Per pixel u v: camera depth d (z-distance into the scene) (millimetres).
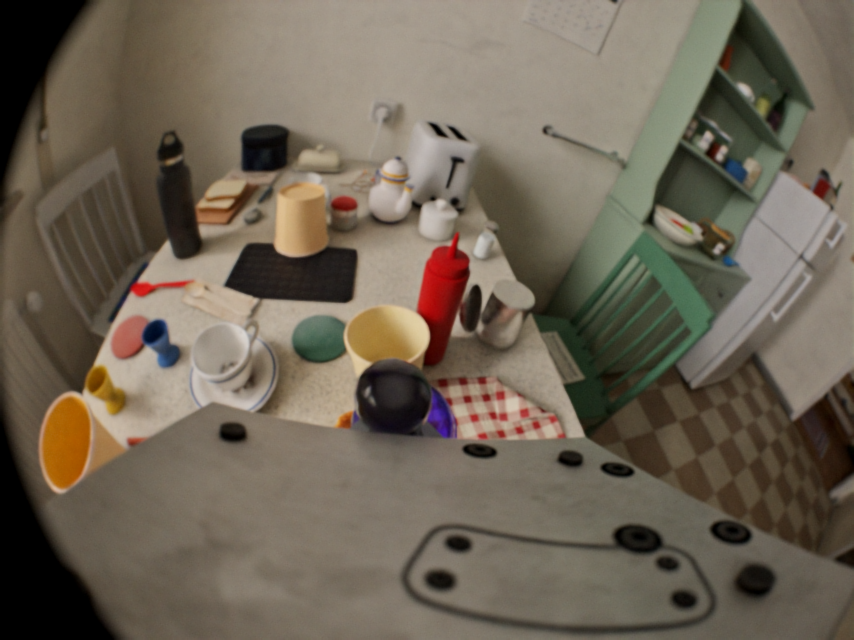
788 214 1162
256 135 615
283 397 327
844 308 1573
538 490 52
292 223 468
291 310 426
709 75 738
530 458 68
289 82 660
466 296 451
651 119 1021
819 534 1011
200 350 266
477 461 63
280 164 723
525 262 1460
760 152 1203
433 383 427
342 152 888
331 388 365
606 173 1214
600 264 1326
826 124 1162
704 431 1552
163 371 257
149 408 214
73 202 266
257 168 669
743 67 861
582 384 925
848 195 1448
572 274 1511
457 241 340
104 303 432
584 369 977
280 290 439
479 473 57
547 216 1305
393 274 568
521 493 51
